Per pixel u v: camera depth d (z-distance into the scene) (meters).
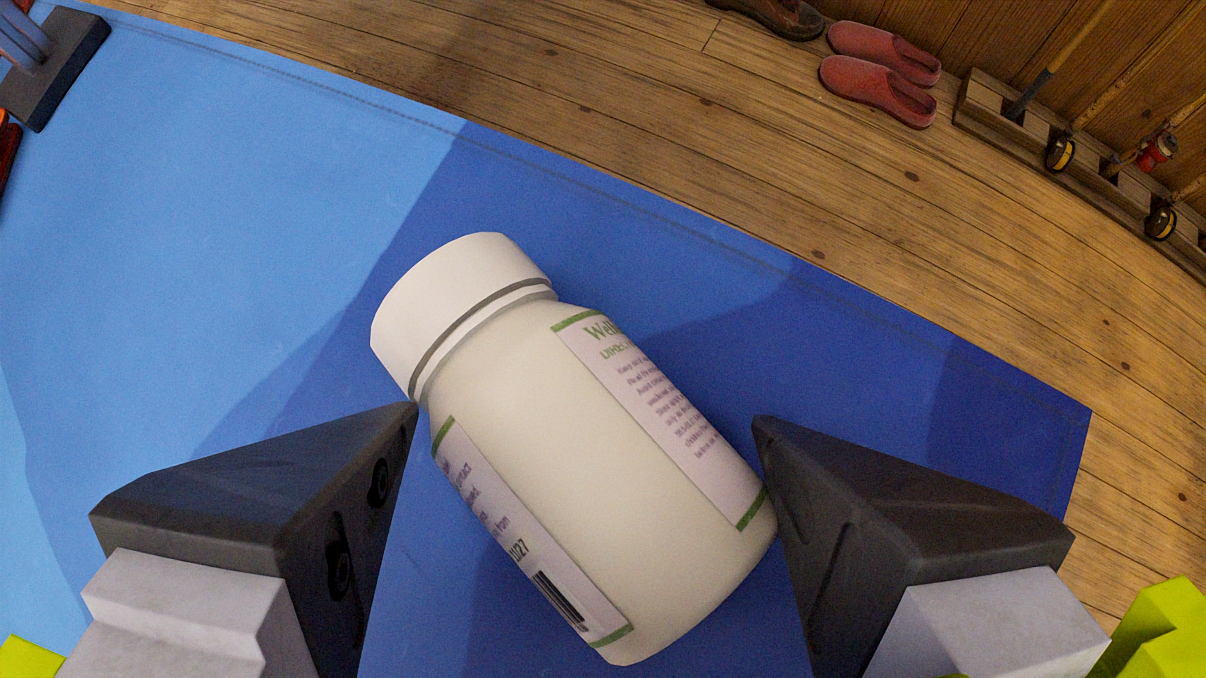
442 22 1.258
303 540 0.057
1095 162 1.033
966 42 1.060
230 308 0.153
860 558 0.069
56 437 0.146
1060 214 1.065
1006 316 1.015
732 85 1.170
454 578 0.132
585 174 0.158
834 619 0.074
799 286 0.147
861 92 1.116
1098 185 1.036
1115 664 0.053
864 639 0.064
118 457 0.143
